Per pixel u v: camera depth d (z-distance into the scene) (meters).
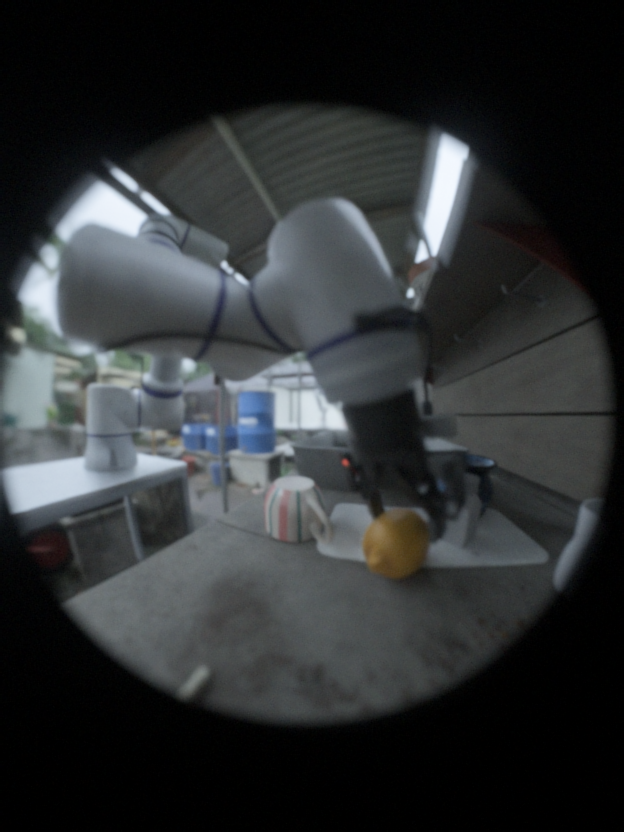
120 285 0.086
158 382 0.572
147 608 0.108
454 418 0.186
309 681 0.073
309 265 0.121
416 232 1.106
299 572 0.188
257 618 0.124
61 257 0.056
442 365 0.762
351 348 0.128
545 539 0.154
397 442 0.145
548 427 0.214
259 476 2.596
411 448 0.152
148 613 0.104
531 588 0.100
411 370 0.132
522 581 0.112
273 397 2.848
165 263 0.105
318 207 0.107
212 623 0.112
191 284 0.123
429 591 0.140
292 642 0.103
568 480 0.163
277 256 0.137
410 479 0.161
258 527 0.285
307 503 0.259
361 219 0.119
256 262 1.543
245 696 0.060
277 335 0.172
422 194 0.784
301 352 0.199
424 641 0.091
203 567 0.180
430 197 0.868
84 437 1.488
